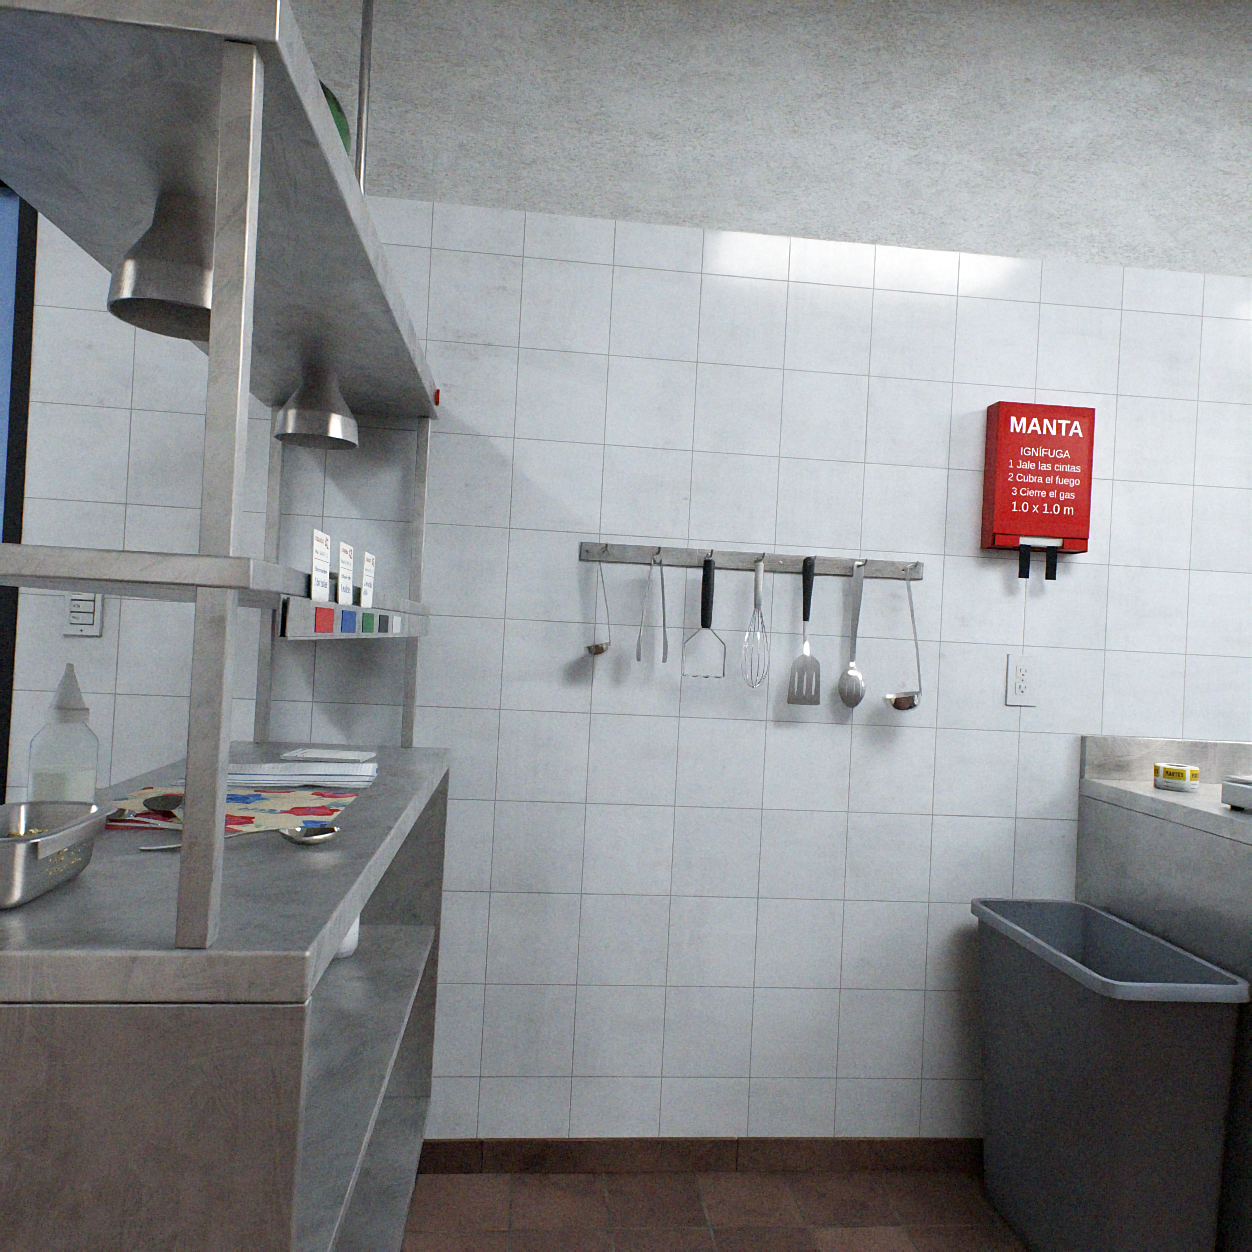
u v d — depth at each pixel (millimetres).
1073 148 2160
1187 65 2189
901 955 2105
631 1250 1773
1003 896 2130
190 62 752
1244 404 2199
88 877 892
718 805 2064
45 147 904
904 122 2119
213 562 711
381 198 1998
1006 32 2145
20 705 1917
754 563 2070
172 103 813
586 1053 2030
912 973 2107
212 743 715
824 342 2096
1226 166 2198
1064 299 2155
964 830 2122
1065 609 2151
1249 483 2199
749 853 2071
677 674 2057
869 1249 1815
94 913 787
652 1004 2046
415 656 1945
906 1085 2104
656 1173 2028
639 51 2058
